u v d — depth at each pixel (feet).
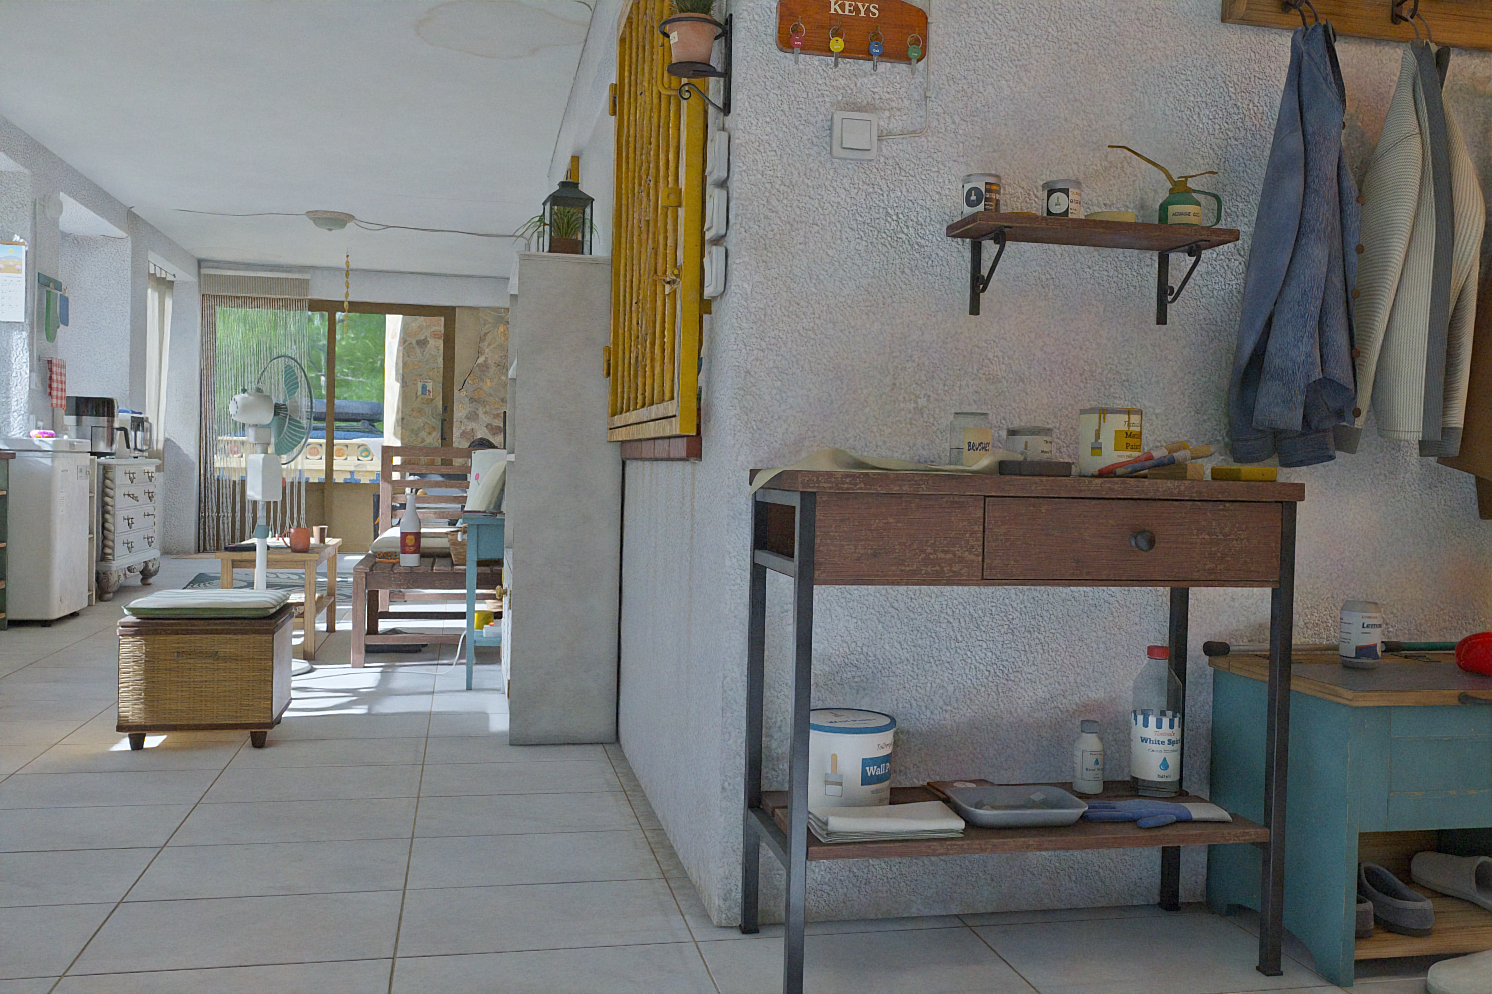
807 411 7.364
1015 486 6.387
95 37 15.191
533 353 11.778
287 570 28.834
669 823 9.061
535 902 7.656
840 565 6.260
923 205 7.479
